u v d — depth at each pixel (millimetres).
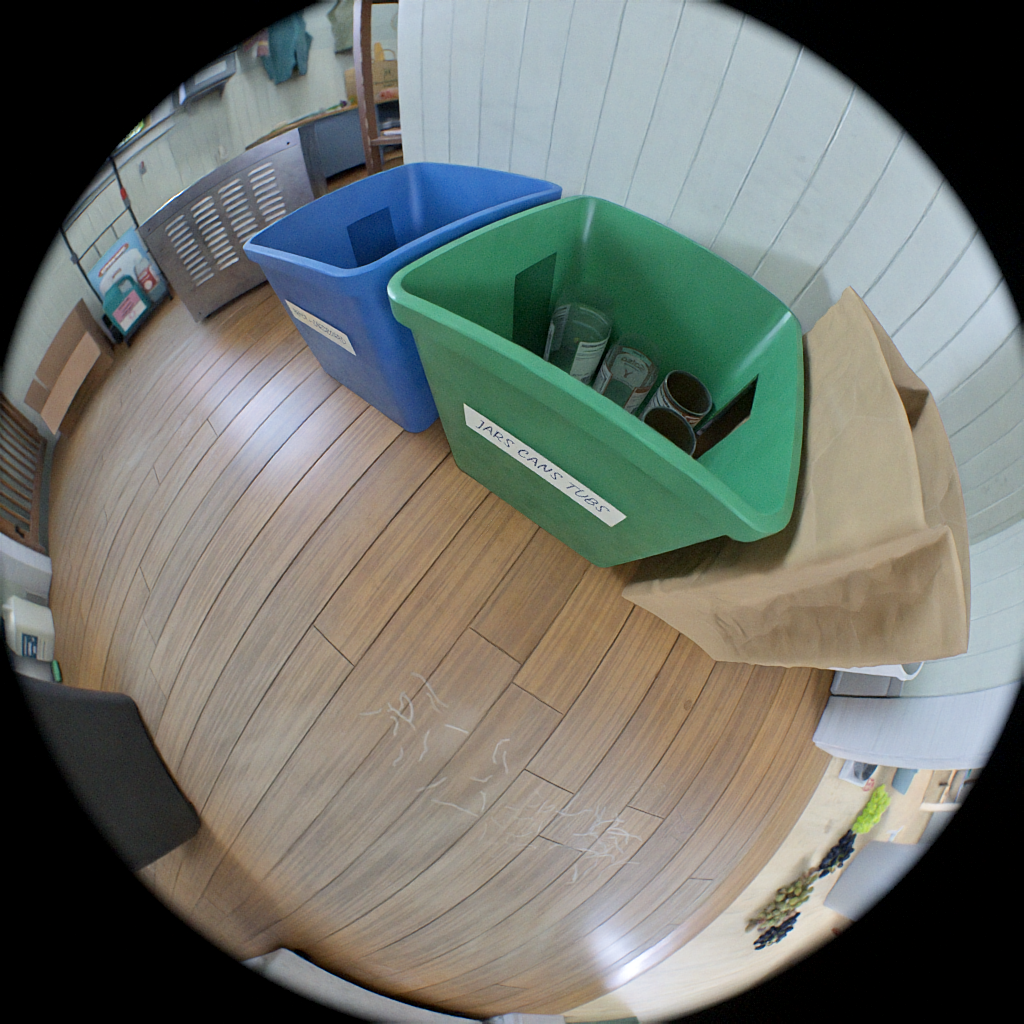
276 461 419
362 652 346
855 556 106
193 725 251
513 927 193
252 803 227
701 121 131
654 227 268
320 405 460
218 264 426
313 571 372
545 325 430
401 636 359
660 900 213
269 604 348
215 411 440
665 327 373
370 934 143
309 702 312
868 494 100
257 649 324
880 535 84
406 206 384
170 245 270
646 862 254
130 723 169
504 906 216
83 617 222
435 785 295
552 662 364
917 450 158
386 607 369
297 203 431
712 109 110
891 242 85
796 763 306
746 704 352
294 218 253
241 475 405
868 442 113
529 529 419
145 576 316
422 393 380
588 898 226
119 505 343
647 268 319
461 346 175
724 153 152
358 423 451
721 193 198
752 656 293
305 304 278
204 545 358
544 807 294
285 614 347
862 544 95
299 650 334
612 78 124
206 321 536
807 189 123
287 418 446
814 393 197
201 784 208
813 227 154
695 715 346
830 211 122
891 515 80
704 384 401
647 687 359
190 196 207
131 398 436
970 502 131
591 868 253
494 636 370
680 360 398
